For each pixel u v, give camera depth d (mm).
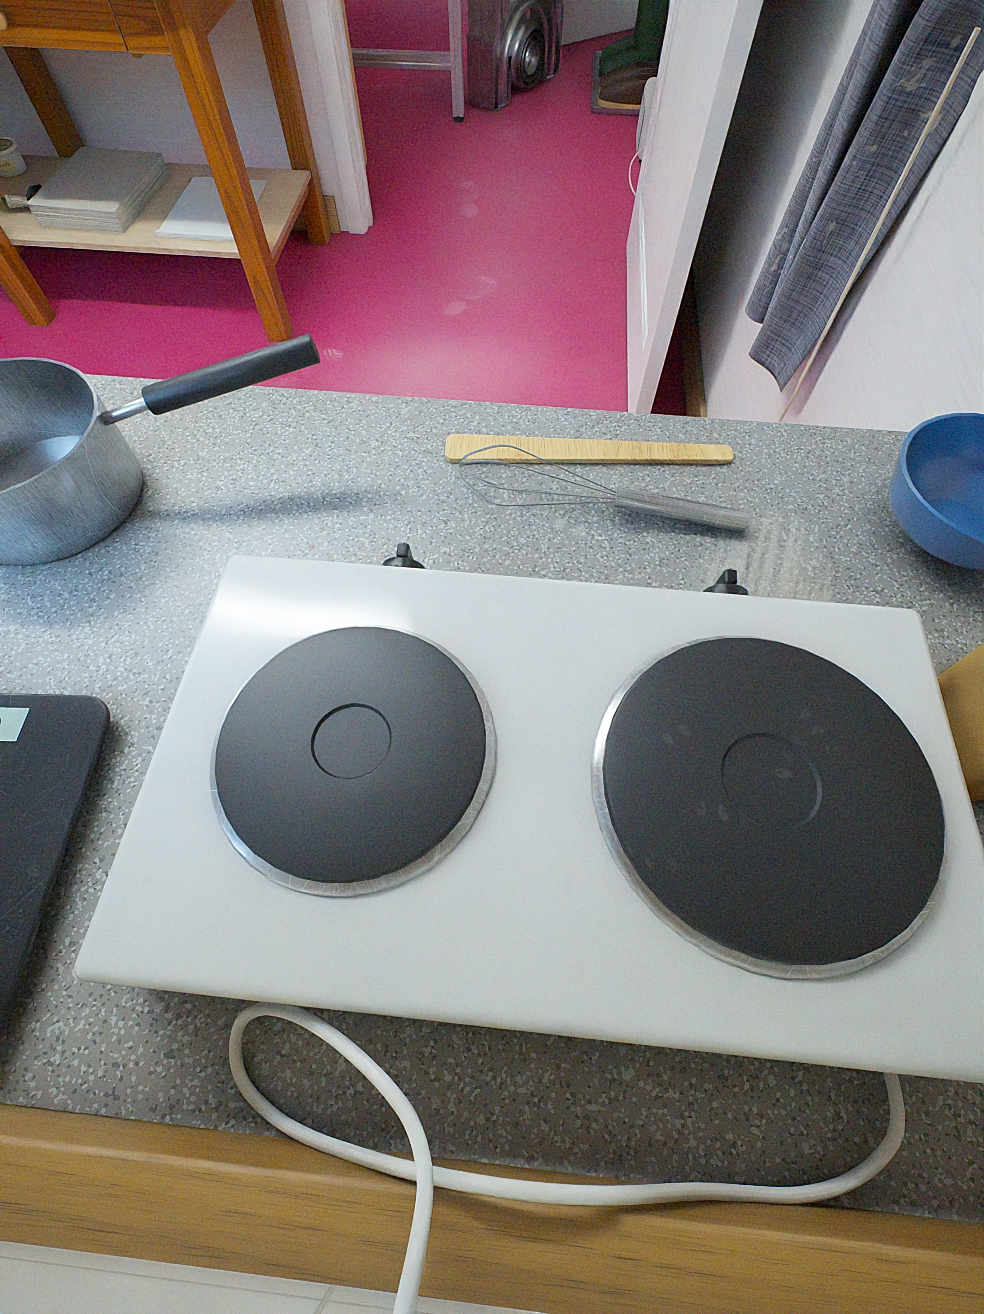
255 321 2107
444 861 327
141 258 2281
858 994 298
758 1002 297
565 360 2017
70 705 431
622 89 2793
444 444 577
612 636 393
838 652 388
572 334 2080
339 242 2336
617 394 1940
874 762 343
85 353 2024
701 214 1298
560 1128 334
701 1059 349
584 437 582
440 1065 347
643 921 313
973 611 492
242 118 2091
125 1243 266
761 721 355
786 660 373
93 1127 313
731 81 1110
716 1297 258
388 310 2139
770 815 331
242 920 313
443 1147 330
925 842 323
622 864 323
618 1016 294
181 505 541
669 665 372
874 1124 335
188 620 485
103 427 489
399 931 311
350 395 609
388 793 334
